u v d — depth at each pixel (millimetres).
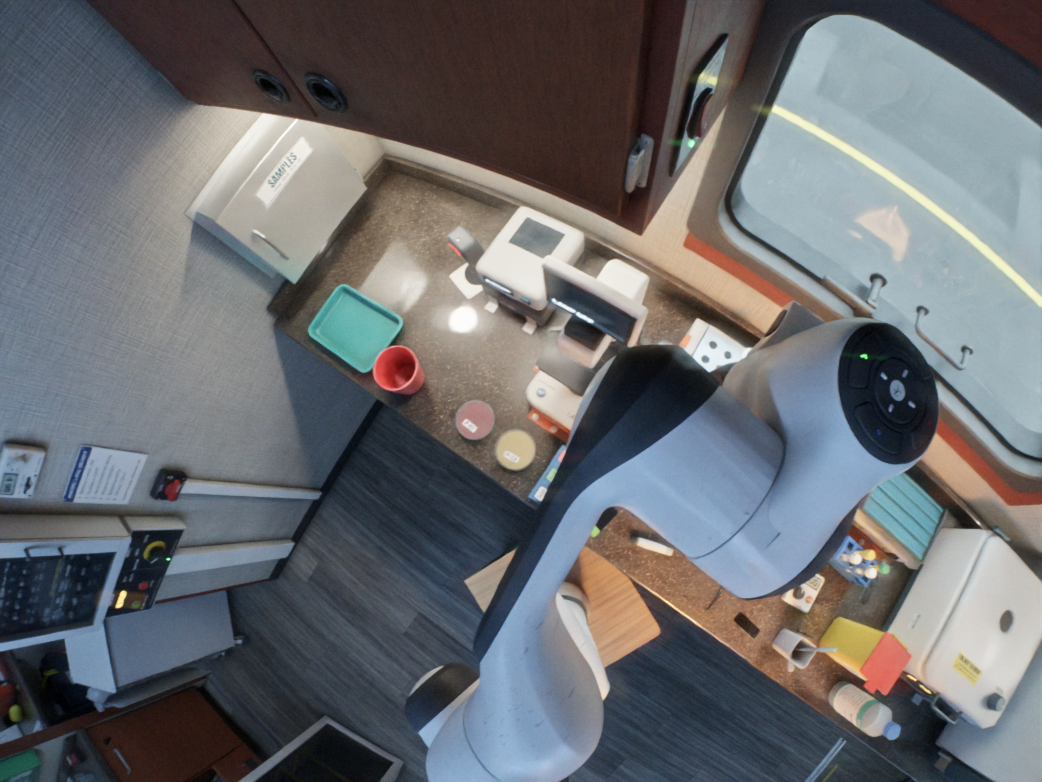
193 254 797
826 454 159
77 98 398
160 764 1470
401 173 1096
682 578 827
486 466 953
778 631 757
